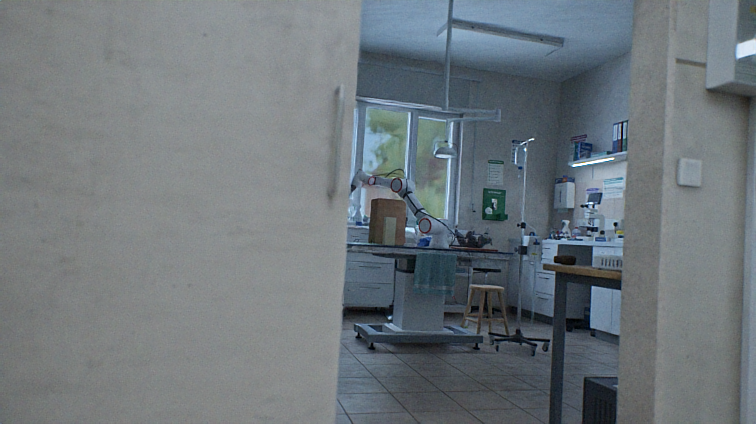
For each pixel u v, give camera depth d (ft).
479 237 13.327
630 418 5.530
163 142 3.901
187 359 3.909
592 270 6.985
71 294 3.712
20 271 3.632
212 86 4.006
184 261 3.920
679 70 5.439
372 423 7.552
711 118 5.537
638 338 5.497
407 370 10.704
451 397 9.047
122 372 3.788
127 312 3.807
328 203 4.227
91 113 3.775
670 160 5.367
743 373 5.519
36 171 3.673
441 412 8.225
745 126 5.659
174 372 3.883
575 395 9.665
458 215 20.246
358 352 12.073
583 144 19.113
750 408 5.463
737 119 5.631
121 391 3.784
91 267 3.751
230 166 4.027
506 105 20.930
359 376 10.022
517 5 14.985
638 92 5.746
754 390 5.484
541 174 21.286
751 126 5.625
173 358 3.883
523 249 13.532
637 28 5.834
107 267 3.778
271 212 4.103
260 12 4.118
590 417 7.380
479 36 16.837
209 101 3.997
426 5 15.328
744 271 5.583
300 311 4.145
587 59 18.898
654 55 5.566
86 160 3.759
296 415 4.117
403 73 19.591
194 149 3.959
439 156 14.495
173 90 3.929
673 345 5.332
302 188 4.173
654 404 5.243
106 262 3.777
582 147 19.093
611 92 18.671
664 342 5.291
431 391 9.327
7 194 3.622
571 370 11.628
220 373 3.970
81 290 3.730
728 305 5.536
